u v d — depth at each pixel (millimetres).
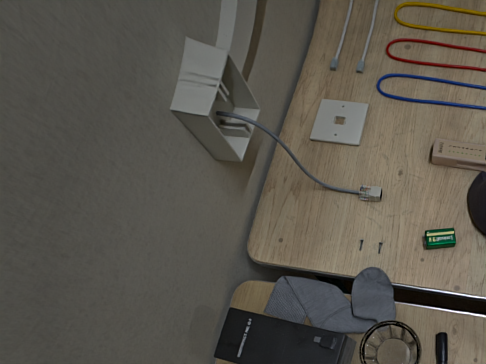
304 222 547
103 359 322
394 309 512
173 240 386
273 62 532
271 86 540
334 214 551
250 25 439
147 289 358
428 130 585
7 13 273
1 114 262
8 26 271
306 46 637
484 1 651
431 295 1282
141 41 330
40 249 272
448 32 635
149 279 358
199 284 450
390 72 613
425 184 563
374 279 525
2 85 264
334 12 644
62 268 282
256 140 529
